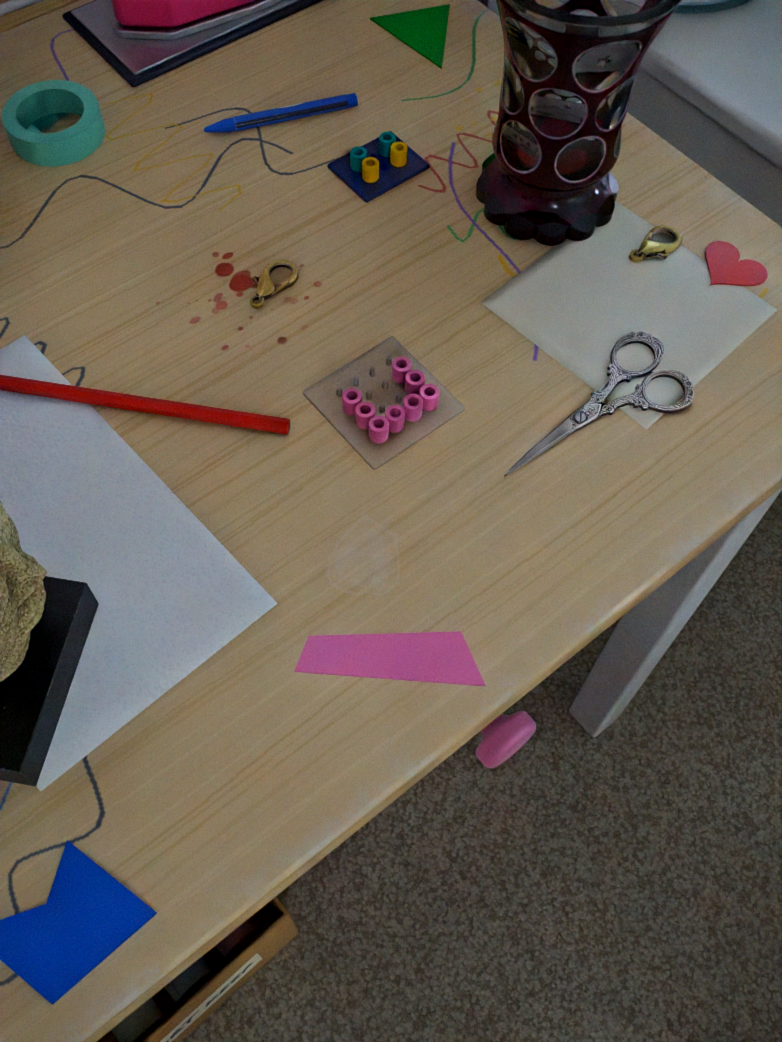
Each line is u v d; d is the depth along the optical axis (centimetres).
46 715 38.3
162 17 59.1
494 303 51.1
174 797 38.4
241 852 37.4
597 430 47.3
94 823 37.9
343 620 42.2
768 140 67.2
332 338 49.8
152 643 41.5
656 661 88.2
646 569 43.7
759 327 50.7
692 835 98.6
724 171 72.9
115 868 37.1
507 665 41.4
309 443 46.6
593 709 98.6
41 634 39.3
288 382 48.4
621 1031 89.9
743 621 110.2
